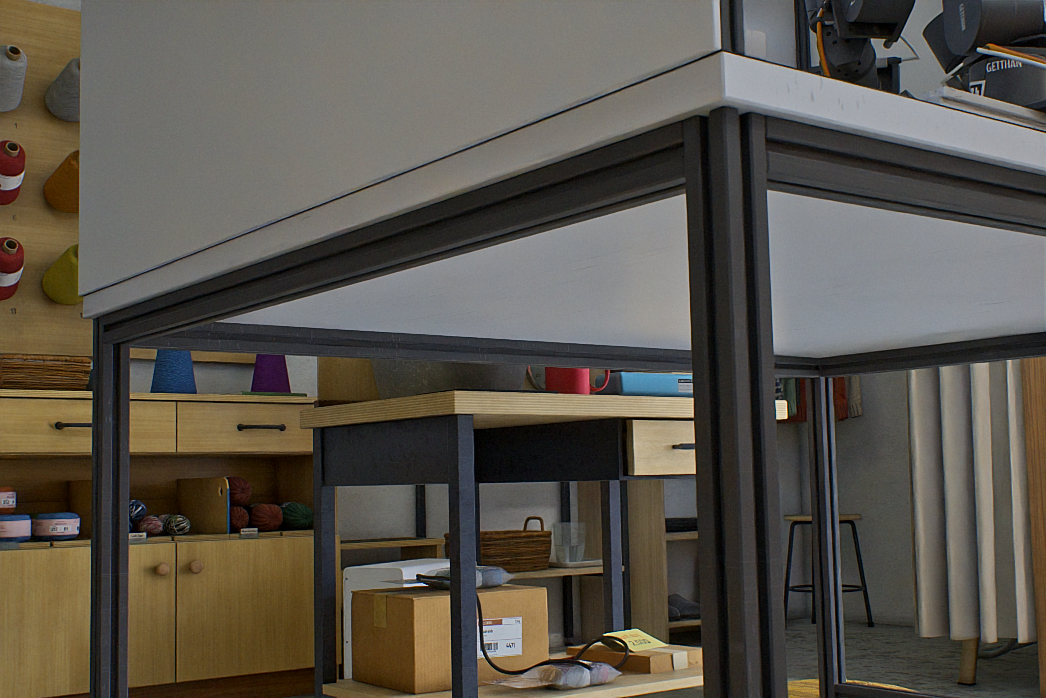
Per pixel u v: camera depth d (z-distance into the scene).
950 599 3.449
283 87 1.200
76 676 3.309
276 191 1.203
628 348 2.126
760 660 0.755
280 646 3.650
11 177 3.538
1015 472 3.388
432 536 4.453
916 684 3.692
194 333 1.691
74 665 3.308
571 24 0.861
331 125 1.122
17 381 3.358
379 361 2.430
